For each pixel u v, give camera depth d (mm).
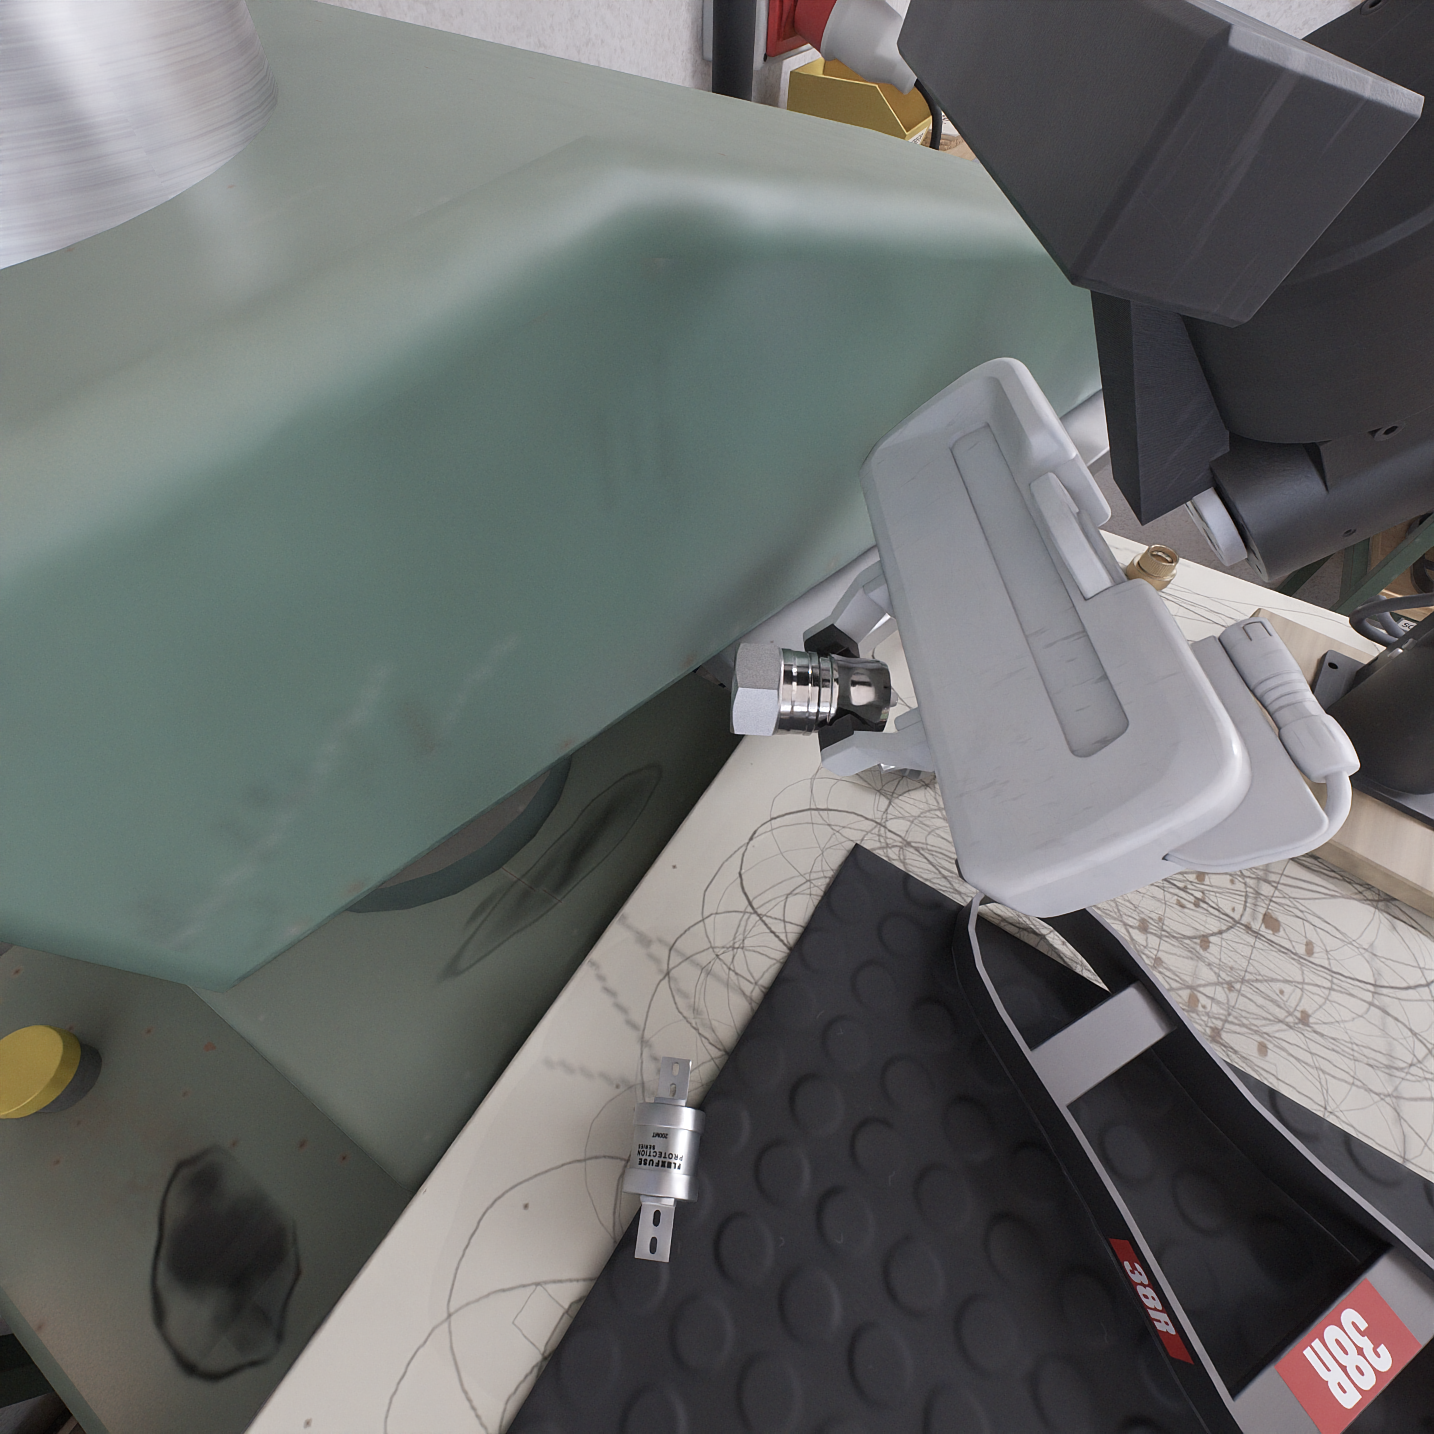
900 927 334
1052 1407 236
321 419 142
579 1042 305
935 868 357
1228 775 154
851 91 788
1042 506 200
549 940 380
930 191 254
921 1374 240
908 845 365
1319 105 76
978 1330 247
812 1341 245
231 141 172
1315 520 169
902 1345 244
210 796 180
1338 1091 300
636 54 658
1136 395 157
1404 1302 234
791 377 237
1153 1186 274
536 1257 260
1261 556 178
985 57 118
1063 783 177
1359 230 113
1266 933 341
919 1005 313
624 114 215
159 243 152
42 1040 422
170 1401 361
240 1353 372
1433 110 110
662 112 250
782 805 378
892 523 263
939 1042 304
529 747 267
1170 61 77
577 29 593
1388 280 115
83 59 142
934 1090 292
